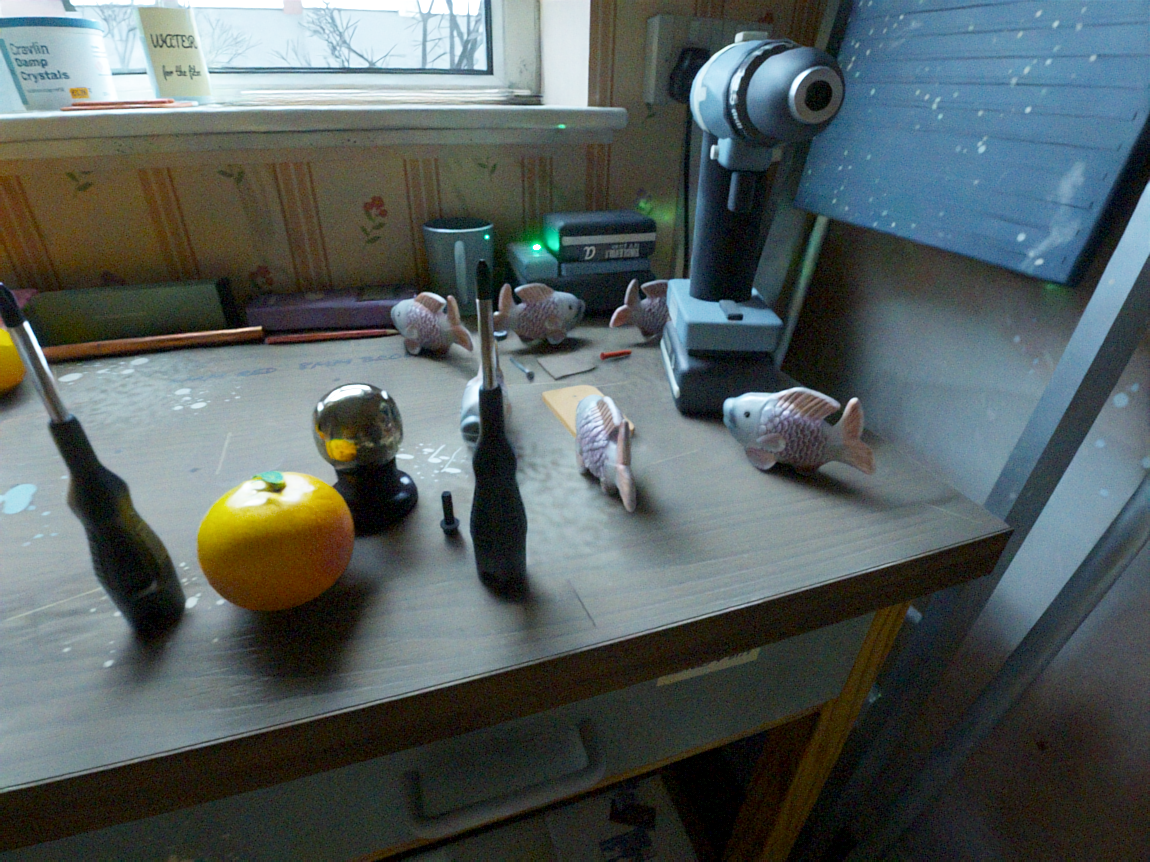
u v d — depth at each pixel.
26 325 0.188
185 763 0.210
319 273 0.642
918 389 0.674
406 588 0.280
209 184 0.566
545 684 0.255
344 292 0.602
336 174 0.599
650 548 0.309
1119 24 0.362
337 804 0.296
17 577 0.278
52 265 0.555
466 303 0.613
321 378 0.483
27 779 0.194
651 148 0.691
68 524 0.314
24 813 0.197
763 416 0.360
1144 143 0.359
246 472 0.362
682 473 0.371
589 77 0.630
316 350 0.535
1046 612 0.453
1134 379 0.463
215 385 0.468
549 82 0.755
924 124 0.505
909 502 0.348
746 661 0.354
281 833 0.294
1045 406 0.417
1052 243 0.411
